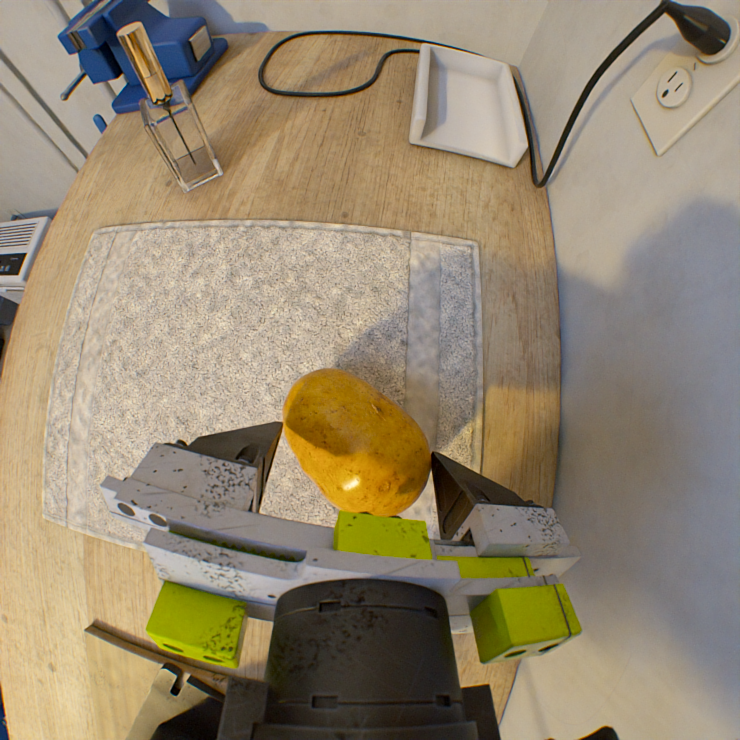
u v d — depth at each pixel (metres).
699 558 0.103
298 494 0.224
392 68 0.320
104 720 0.152
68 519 0.198
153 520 0.083
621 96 0.169
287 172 0.274
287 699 0.052
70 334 0.226
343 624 0.067
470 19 0.298
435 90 0.301
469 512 0.129
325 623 0.067
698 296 0.129
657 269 0.161
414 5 0.289
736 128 0.085
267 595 0.084
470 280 0.264
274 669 0.061
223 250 0.251
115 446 0.215
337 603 0.073
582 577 0.187
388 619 0.069
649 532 0.141
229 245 0.252
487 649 0.078
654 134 0.141
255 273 0.250
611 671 0.126
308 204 0.269
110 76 0.249
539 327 0.267
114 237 0.245
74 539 0.198
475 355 0.253
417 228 0.273
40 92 0.338
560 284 0.282
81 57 0.208
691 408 0.130
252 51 0.314
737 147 0.088
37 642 0.167
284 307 0.247
